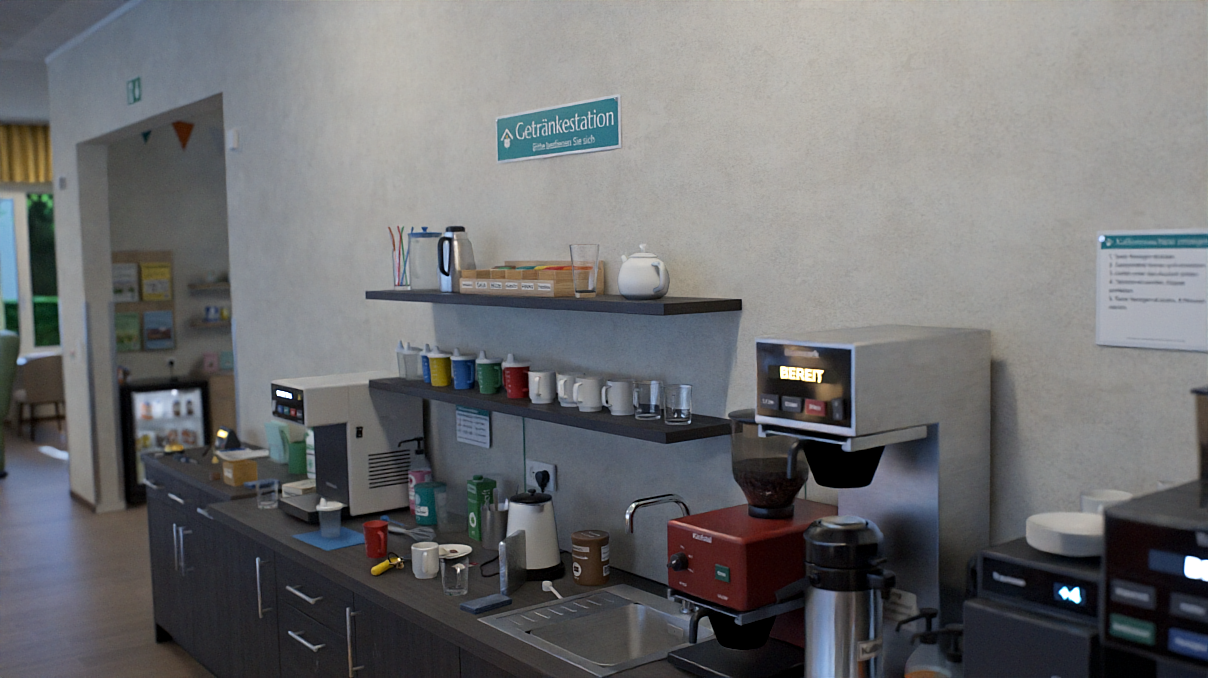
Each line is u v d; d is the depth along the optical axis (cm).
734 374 287.1
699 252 294.4
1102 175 207.2
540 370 331.0
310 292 489.9
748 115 277.3
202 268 912.3
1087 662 166.7
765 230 275.4
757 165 276.1
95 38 739.9
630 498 323.7
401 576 326.5
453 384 374.5
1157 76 197.9
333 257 469.3
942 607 219.3
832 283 259.9
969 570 210.6
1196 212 194.2
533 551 319.8
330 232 470.1
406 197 416.5
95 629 561.9
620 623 294.3
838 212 257.1
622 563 328.6
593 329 332.3
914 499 221.3
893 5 241.4
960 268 232.7
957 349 217.9
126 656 523.4
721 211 287.0
